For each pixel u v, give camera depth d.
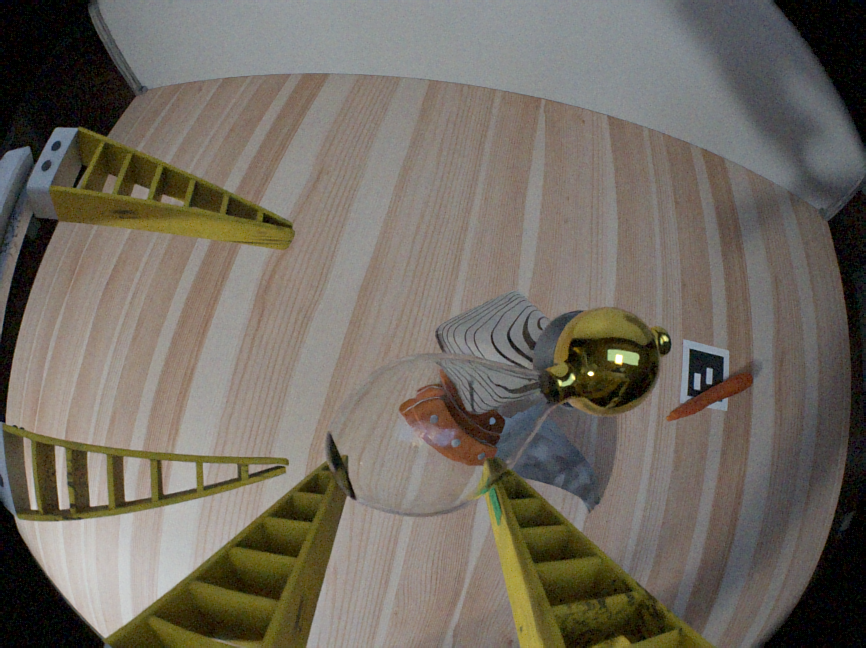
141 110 0.670
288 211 0.550
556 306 0.496
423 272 0.513
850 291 1.374
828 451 0.401
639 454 0.432
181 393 0.465
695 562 0.378
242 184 0.571
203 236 0.117
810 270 0.511
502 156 0.574
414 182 0.560
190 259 0.530
